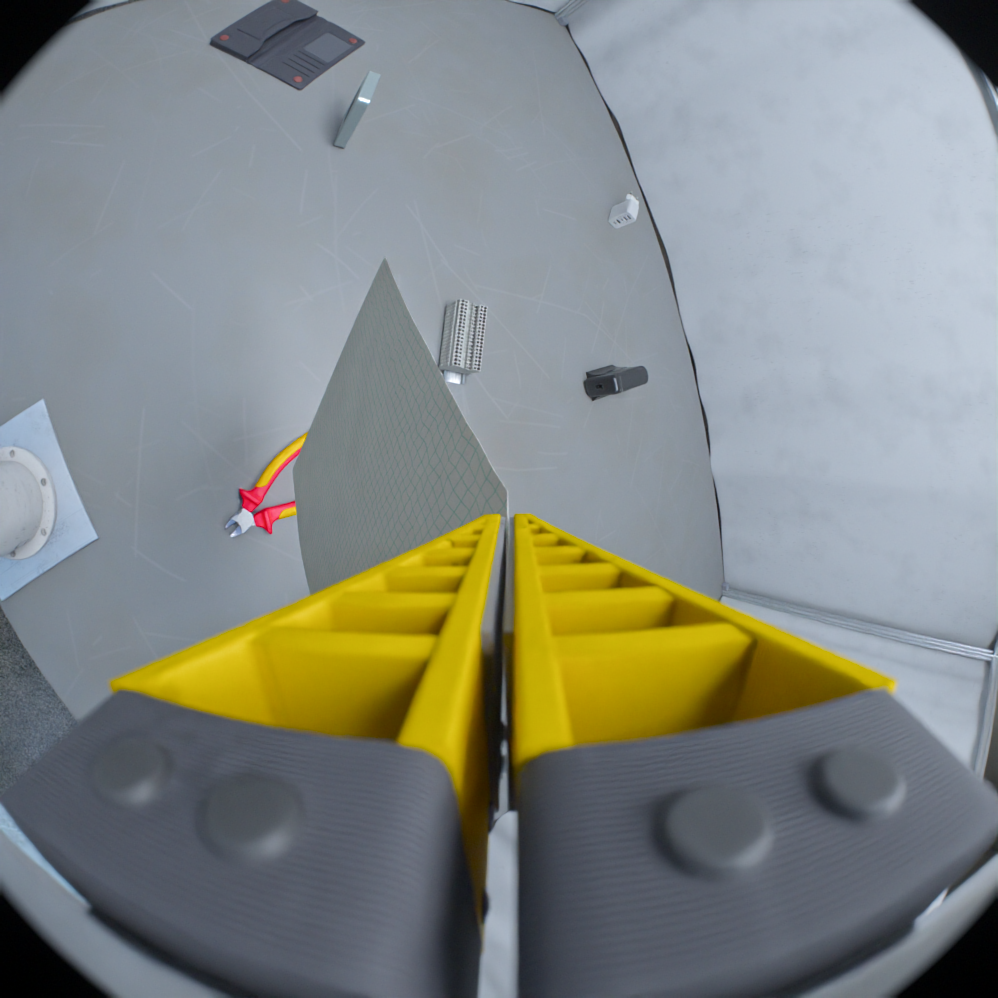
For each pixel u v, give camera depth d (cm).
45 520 29.2
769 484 89.6
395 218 50.7
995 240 28.7
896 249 45.5
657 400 85.4
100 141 25.3
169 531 39.8
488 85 55.0
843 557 79.5
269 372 44.9
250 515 43.9
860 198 46.3
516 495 66.9
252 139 37.5
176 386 38.7
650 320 82.4
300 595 49.5
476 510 11.9
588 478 75.6
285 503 46.8
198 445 41.0
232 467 43.6
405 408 17.3
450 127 52.7
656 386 84.9
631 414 80.9
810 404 74.3
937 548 58.9
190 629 41.5
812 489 80.8
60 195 24.5
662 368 85.8
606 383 68.1
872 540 72.3
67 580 32.2
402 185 50.4
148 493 38.0
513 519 9.4
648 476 85.7
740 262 72.2
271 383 45.2
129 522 36.8
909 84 25.0
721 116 56.2
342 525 22.7
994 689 41.6
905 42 19.6
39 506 28.1
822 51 33.0
